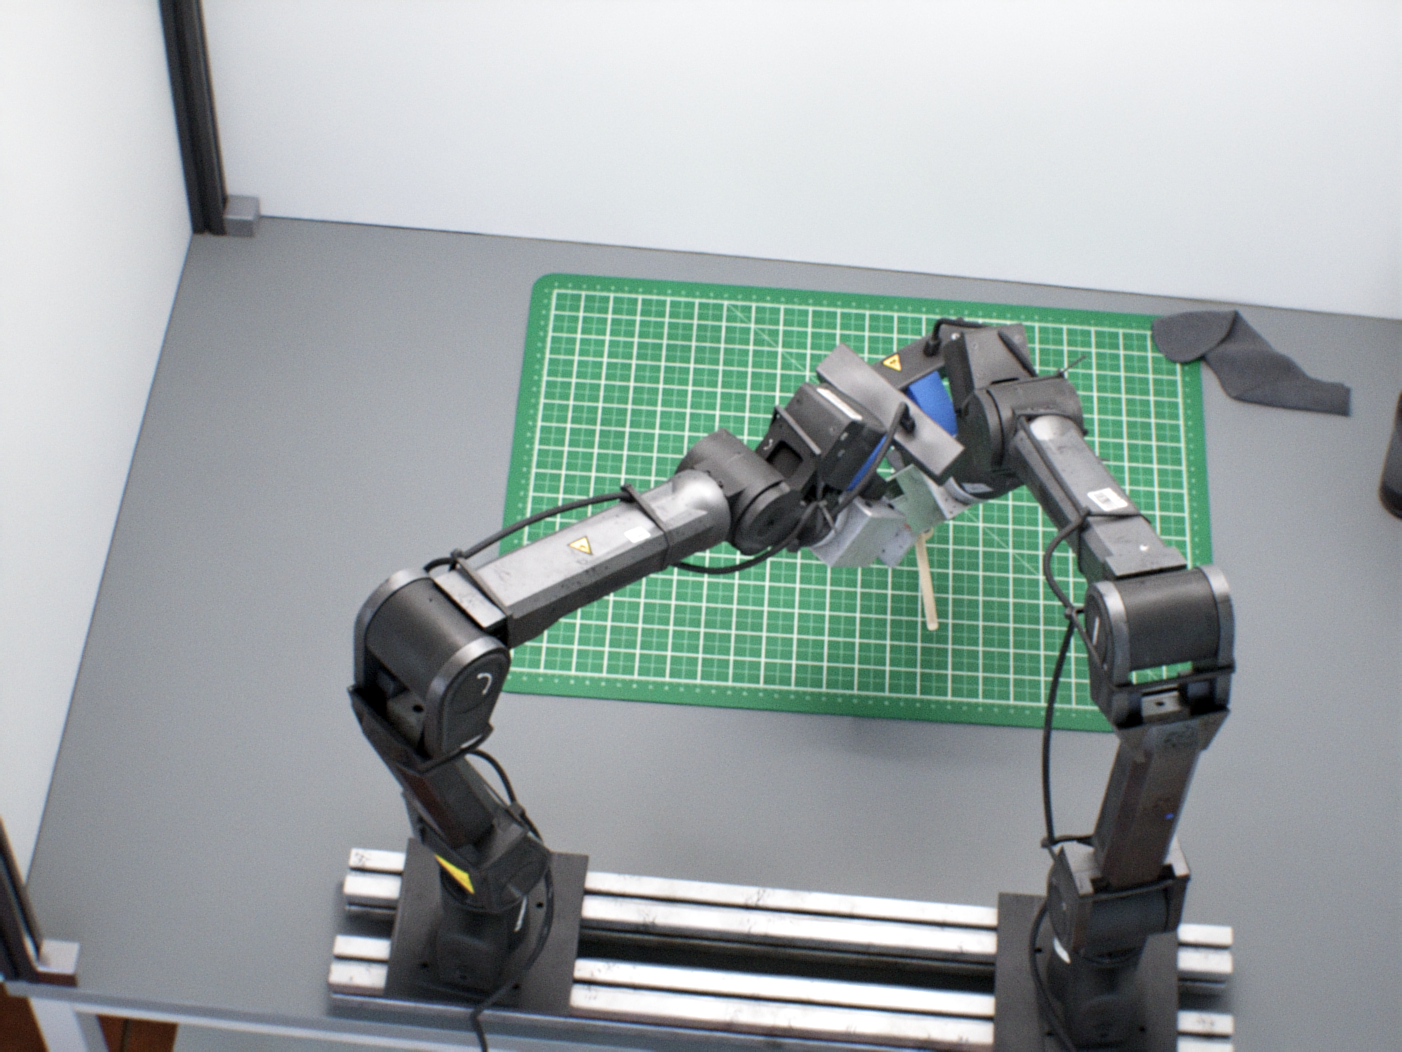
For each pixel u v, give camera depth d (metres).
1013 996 2.076
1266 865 2.205
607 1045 2.089
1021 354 2.062
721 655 2.299
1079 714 2.280
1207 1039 2.075
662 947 2.138
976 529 2.386
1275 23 2.273
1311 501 2.423
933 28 2.313
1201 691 1.807
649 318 2.510
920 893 2.178
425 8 2.341
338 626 2.303
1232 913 2.178
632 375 2.470
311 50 2.391
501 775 1.995
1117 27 2.294
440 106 2.435
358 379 2.458
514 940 2.064
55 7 1.994
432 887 2.110
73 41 2.056
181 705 2.250
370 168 2.505
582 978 2.078
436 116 2.445
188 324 2.487
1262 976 2.145
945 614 2.333
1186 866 1.940
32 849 2.159
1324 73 2.313
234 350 2.471
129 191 2.288
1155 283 2.543
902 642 2.314
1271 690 2.304
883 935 2.109
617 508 1.852
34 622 2.111
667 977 2.081
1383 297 2.530
